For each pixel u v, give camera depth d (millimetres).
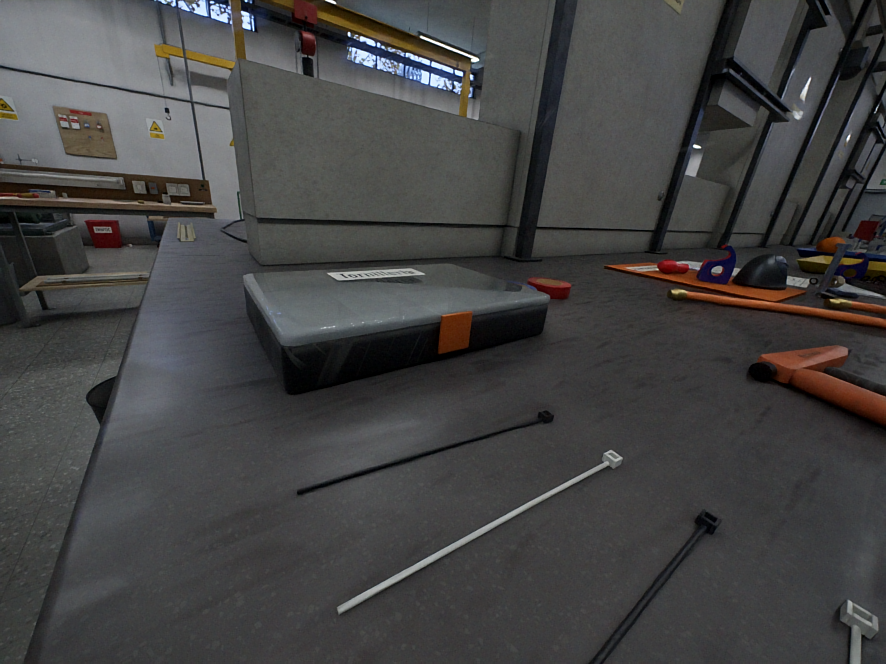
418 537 137
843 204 3224
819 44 1549
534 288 489
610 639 108
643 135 1009
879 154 3456
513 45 777
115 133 4567
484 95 869
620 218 1093
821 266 1043
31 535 955
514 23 766
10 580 848
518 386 258
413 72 8230
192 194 2763
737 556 140
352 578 121
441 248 785
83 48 4173
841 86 2225
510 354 312
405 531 139
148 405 204
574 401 244
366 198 639
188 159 5079
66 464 1195
